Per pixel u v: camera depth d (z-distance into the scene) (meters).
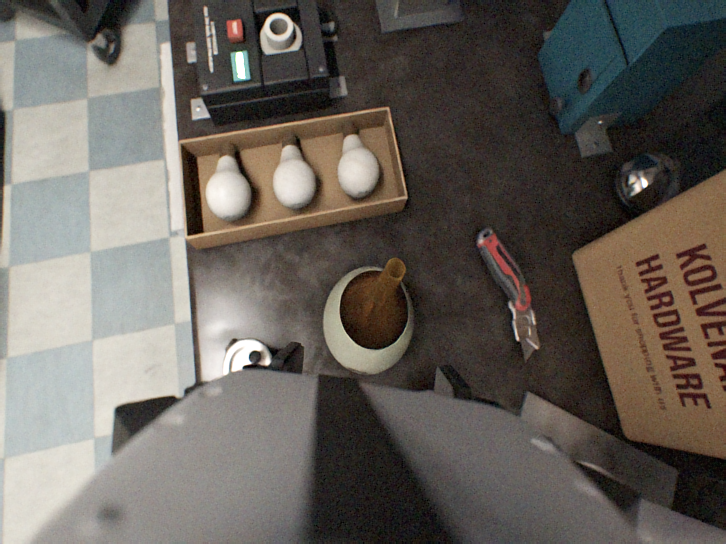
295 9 0.515
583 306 0.500
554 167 0.542
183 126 0.533
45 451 1.221
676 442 0.392
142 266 1.363
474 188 0.530
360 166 0.462
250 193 0.477
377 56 0.571
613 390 0.471
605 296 0.462
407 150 0.539
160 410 0.113
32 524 1.176
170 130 0.576
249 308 0.482
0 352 1.281
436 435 0.074
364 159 0.464
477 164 0.539
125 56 1.545
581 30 0.486
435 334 0.484
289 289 0.490
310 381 0.105
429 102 0.557
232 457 0.057
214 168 0.517
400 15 0.579
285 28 0.512
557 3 0.605
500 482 0.060
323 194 0.515
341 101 0.552
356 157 0.464
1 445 1.220
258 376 0.106
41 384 1.264
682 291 0.362
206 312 0.479
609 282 0.453
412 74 0.566
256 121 0.539
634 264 0.413
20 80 1.503
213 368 0.465
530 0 0.605
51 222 1.384
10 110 1.473
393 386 0.469
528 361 0.482
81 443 1.231
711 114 1.595
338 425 0.056
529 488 0.060
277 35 0.523
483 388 0.472
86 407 1.254
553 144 0.550
